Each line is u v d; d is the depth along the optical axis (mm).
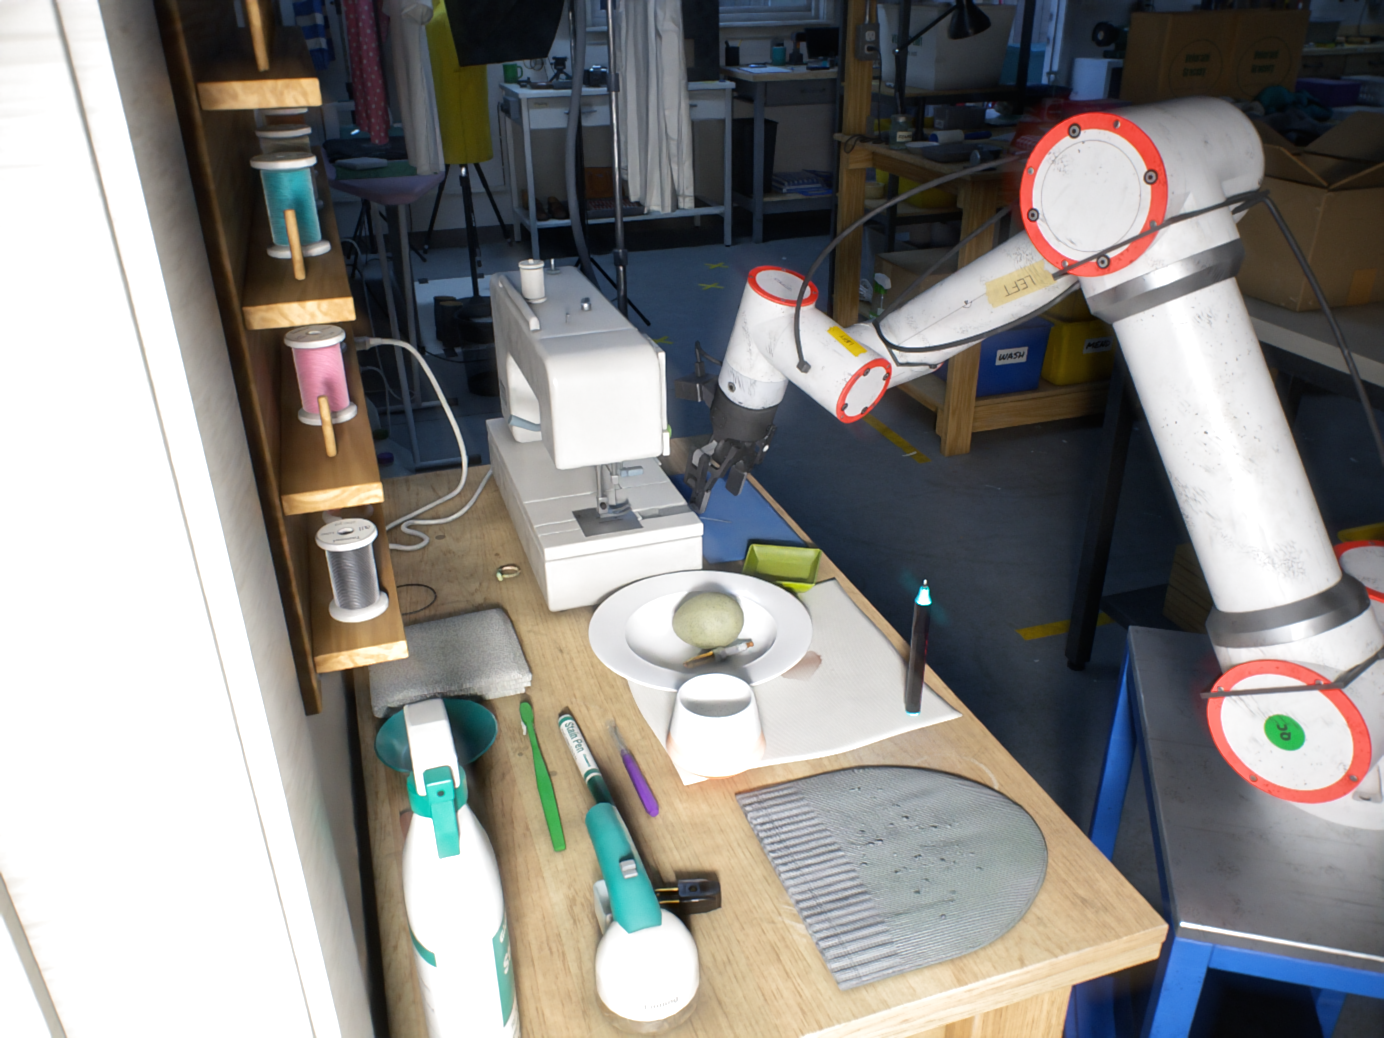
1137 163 773
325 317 459
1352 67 7010
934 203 4301
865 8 3649
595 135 6274
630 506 1264
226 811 375
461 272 5755
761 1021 750
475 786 969
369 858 1059
